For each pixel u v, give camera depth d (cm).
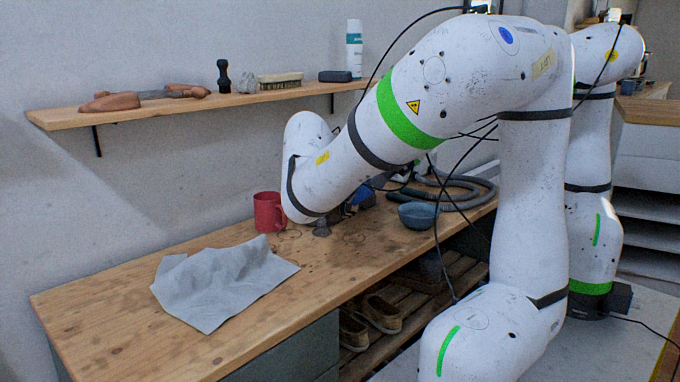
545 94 59.5
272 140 131.7
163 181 109.4
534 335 62.0
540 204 64.1
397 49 165.0
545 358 87.6
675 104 220.8
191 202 116.7
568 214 100.5
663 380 165.0
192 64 107.4
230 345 77.3
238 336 79.6
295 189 78.3
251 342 78.0
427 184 156.1
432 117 51.7
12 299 91.1
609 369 84.6
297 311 86.8
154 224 110.4
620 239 93.7
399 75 53.1
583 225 94.4
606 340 92.6
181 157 111.4
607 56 82.2
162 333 80.3
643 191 237.4
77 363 72.9
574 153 108.3
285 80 116.5
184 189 114.2
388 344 123.9
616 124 219.5
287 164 84.1
